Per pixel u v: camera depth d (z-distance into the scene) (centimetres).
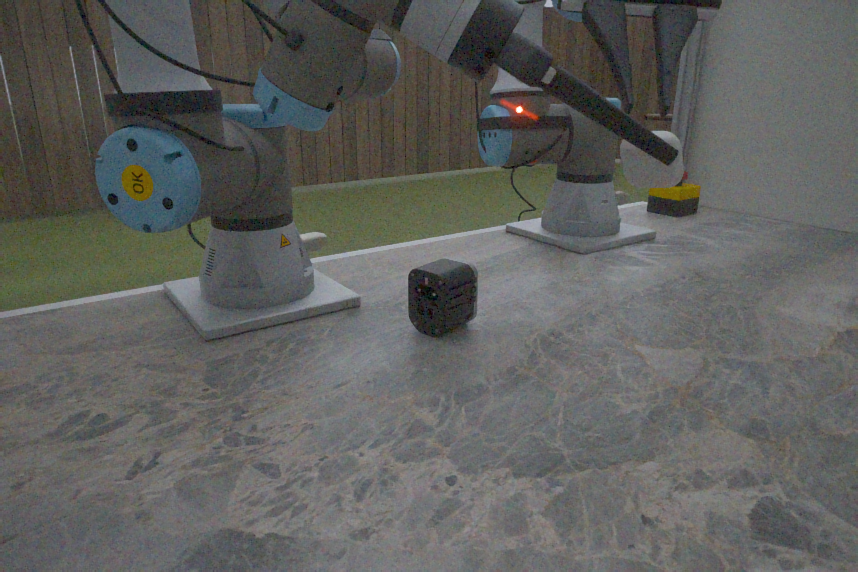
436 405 48.6
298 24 43.7
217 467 40.8
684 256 89.5
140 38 46.2
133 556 33.2
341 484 39.2
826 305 70.6
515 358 56.8
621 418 47.0
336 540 34.5
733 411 48.1
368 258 87.4
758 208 115.6
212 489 38.6
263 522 35.8
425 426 45.7
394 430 45.2
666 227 106.7
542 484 39.3
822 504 37.7
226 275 64.4
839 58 100.2
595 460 41.8
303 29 43.6
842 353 58.3
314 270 77.6
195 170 50.1
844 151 102.1
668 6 54.0
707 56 118.1
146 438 44.0
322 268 82.8
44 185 450.1
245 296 64.4
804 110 105.9
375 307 69.0
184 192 49.4
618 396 50.2
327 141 573.6
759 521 36.2
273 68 45.4
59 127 445.6
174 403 48.6
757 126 112.9
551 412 47.7
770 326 64.6
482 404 48.8
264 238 64.6
